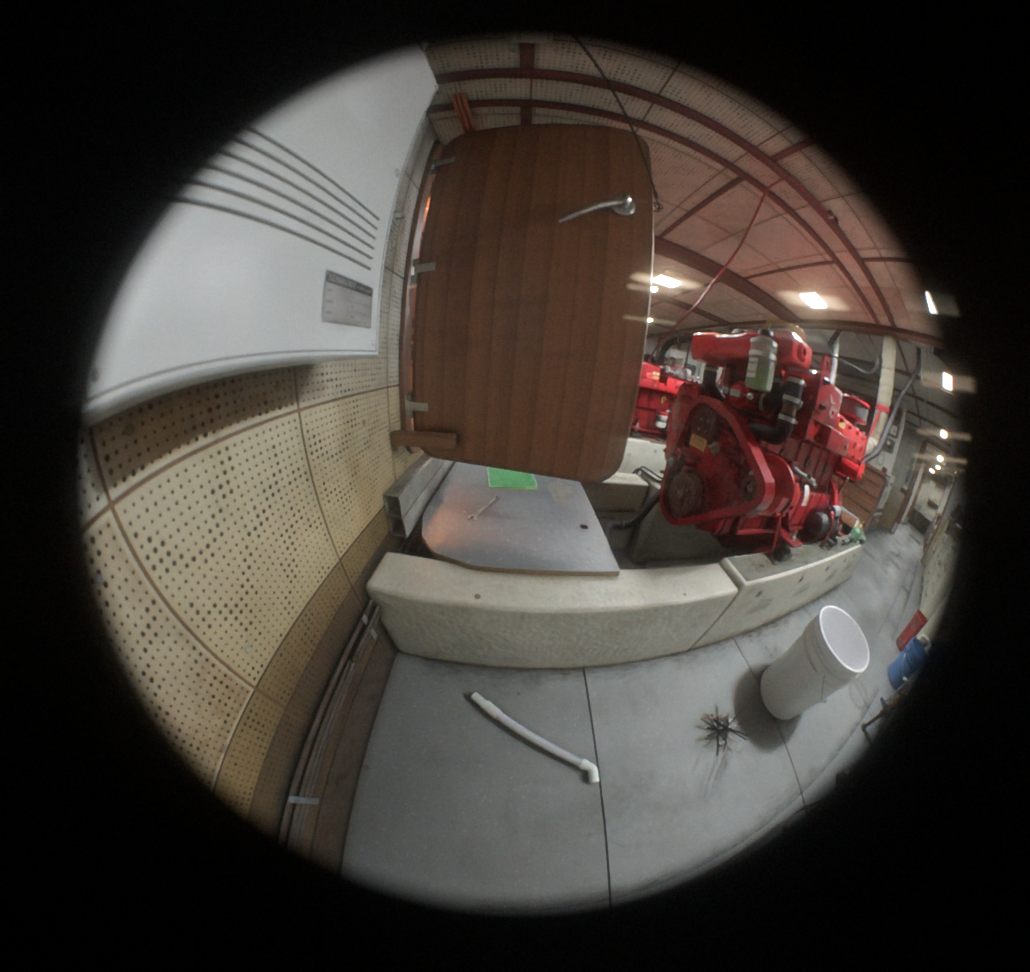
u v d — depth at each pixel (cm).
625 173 28.4
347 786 17.5
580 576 59.9
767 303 89.3
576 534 73.6
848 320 43.0
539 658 60.6
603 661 63.3
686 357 354.6
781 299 76.5
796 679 29.5
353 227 15.5
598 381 52.9
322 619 32.8
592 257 41.3
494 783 30.3
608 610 50.7
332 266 15.7
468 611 50.1
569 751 39.5
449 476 102.3
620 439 57.1
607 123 19.8
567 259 42.6
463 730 43.8
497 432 62.6
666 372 93.2
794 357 34.4
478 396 59.8
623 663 65.2
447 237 43.7
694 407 74.6
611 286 43.4
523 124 24.2
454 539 66.4
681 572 60.9
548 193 35.2
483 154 30.4
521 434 61.6
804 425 41.6
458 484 96.6
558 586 56.5
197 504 11.9
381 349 49.3
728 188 27.2
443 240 44.2
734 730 30.9
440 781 28.7
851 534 62.8
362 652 42.0
